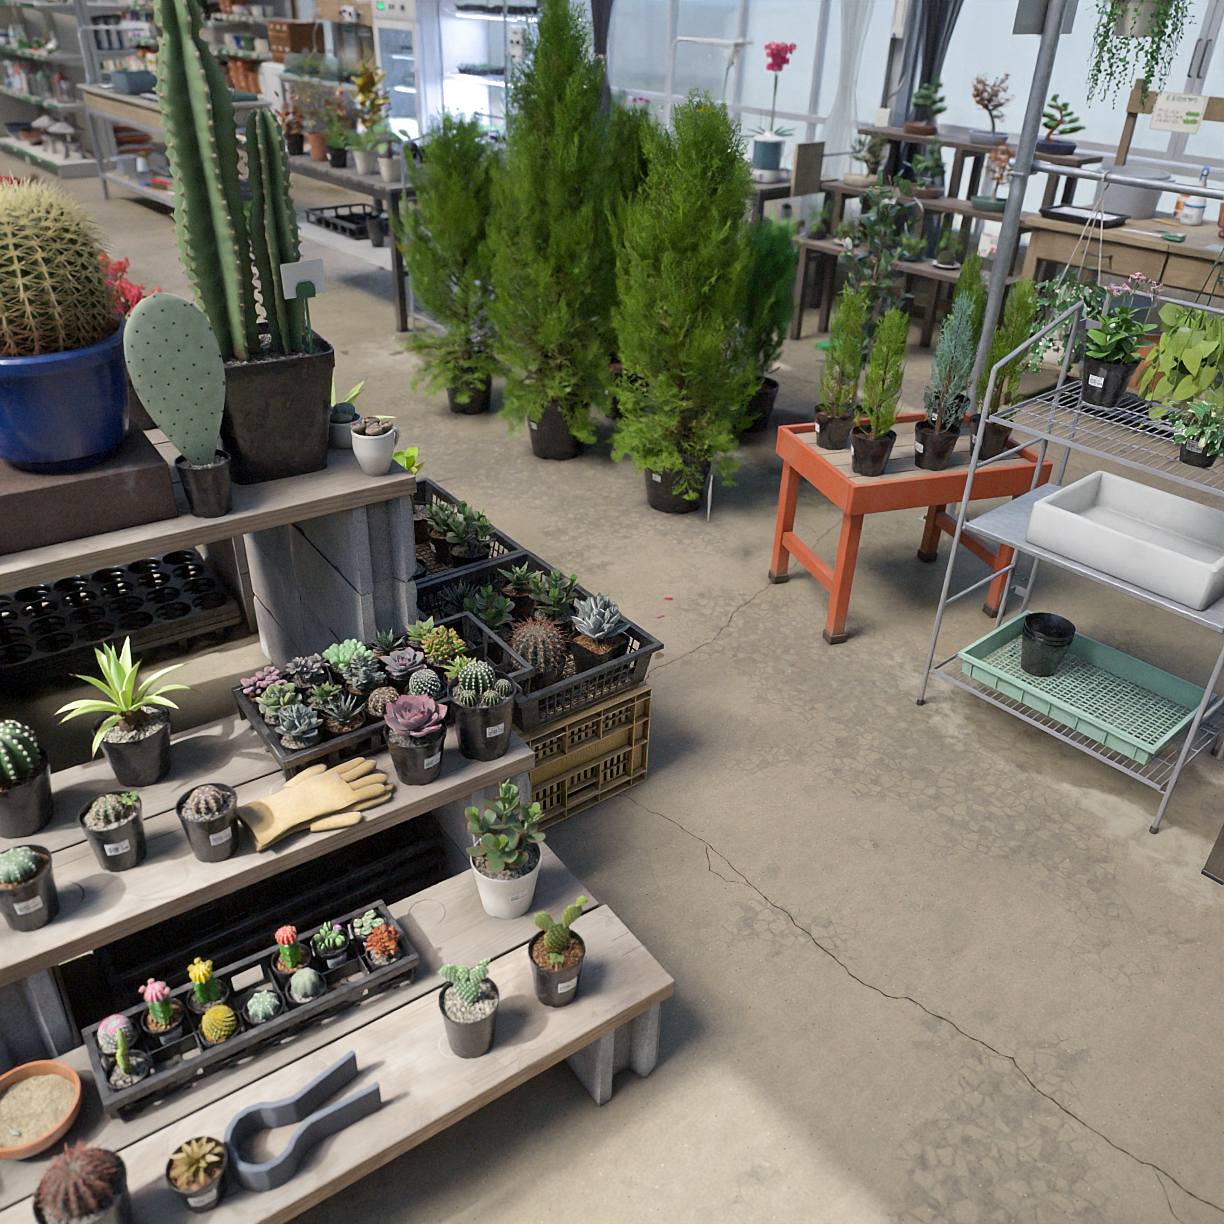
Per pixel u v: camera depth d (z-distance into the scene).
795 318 5.428
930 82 5.227
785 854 2.251
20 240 1.507
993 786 2.463
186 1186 1.316
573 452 4.037
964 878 2.206
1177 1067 1.832
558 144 3.372
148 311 1.599
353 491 1.891
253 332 1.853
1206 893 2.190
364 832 1.714
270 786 1.769
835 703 2.728
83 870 1.594
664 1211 1.592
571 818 2.327
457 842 1.965
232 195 1.730
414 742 1.747
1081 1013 1.923
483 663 1.820
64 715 2.587
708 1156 1.668
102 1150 1.284
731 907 2.118
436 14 7.435
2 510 1.615
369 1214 1.575
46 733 2.525
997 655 2.711
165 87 1.604
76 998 1.885
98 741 1.659
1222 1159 1.690
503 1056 1.557
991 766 2.526
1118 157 4.585
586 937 1.754
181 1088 1.496
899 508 2.773
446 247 3.996
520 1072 1.541
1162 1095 1.785
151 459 1.736
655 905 2.116
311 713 1.761
